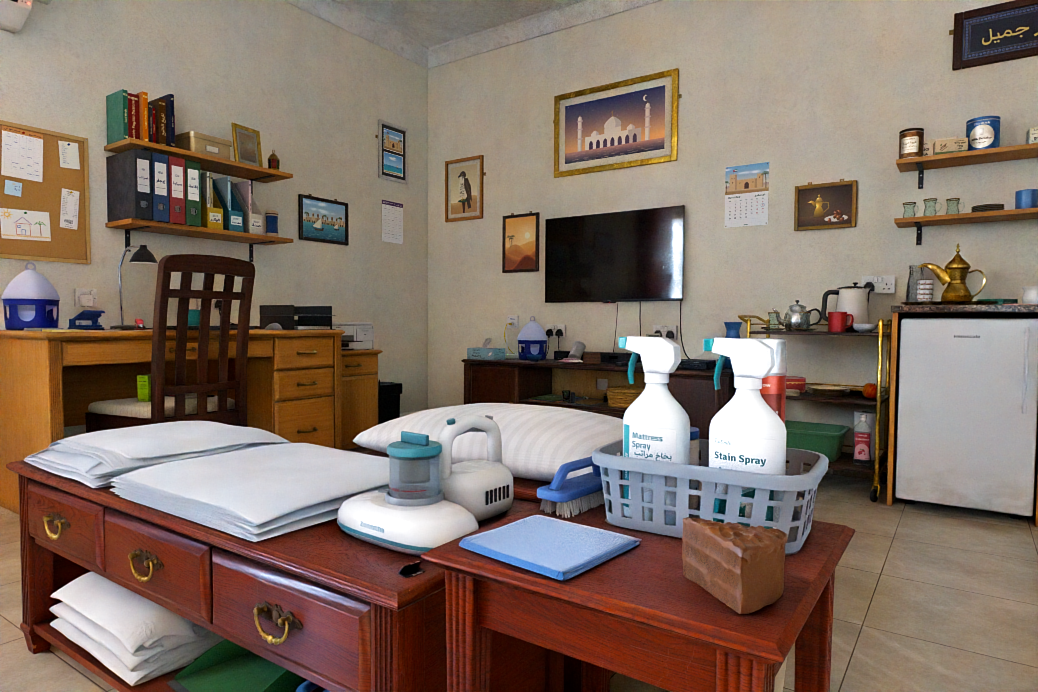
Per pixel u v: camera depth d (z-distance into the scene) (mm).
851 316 2983
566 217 4256
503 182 4612
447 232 4925
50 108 2960
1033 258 2942
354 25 4350
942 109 3120
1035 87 2919
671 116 3878
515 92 4529
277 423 3212
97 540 1300
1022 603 1858
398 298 4798
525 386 4138
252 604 994
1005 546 2335
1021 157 2921
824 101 3413
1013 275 2985
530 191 4484
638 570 726
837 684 1434
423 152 4969
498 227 4650
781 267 3561
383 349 4690
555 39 4332
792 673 1478
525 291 4534
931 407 2738
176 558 1121
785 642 573
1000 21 2973
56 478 1383
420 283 4985
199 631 1378
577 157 4251
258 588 984
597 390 4203
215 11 3585
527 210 4503
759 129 3604
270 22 3865
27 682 1422
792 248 3526
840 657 1550
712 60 3741
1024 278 2963
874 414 3124
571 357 4022
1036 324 2531
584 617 698
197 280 3547
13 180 2845
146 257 3081
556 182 4363
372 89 4532
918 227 3185
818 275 3456
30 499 1488
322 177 4206
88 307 3061
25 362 2546
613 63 4096
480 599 780
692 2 3796
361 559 918
